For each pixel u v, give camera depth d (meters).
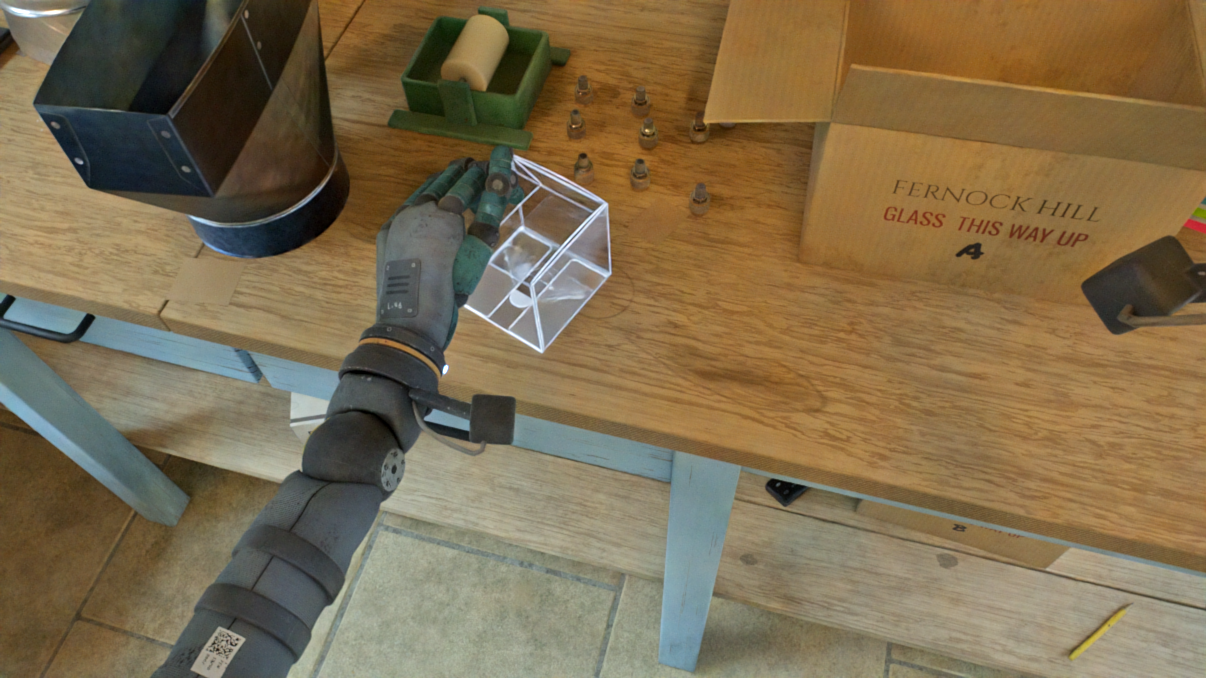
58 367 1.491
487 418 0.505
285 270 0.803
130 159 0.632
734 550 1.275
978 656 1.183
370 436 0.538
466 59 0.848
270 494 1.613
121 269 0.811
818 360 0.730
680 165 0.853
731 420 0.704
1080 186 0.643
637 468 0.857
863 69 0.543
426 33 0.904
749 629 1.451
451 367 0.740
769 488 1.308
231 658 0.447
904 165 0.664
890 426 0.695
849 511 1.300
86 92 0.661
